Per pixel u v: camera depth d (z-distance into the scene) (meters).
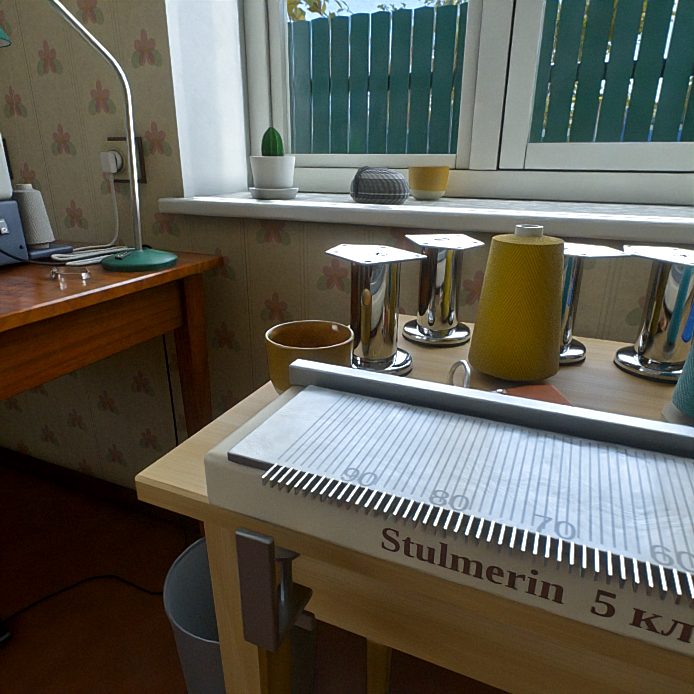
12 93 1.156
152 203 1.095
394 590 0.358
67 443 1.495
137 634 1.073
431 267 0.597
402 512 0.254
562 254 0.475
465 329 0.632
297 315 1.037
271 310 1.059
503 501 0.248
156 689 0.962
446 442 0.299
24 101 1.150
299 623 0.344
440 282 0.599
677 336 0.513
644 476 0.268
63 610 1.128
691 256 0.506
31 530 1.368
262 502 0.290
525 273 0.467
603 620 0.227
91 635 1.070
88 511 1.441
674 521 0.235
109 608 1.134
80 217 1.192
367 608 0.374
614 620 0.225
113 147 1.053
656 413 0.455
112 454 1.426
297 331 0.491
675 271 0.497
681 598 0.210
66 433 1.482
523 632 0.325
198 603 0.919
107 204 1.147
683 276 0.494
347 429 0.313
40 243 0.917
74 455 1.500
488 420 0.325
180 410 1.261
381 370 0.513
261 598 0.301
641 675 0.301
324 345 0.496
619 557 0.215
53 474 1.547
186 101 1.023
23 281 0.786
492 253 0.490
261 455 0.285
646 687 0.302
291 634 0.758
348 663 1.013
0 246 0.846
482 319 0.506
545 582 0.232
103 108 1.069
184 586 0.879
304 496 0.257
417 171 0.986
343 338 0.478
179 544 1.321
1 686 0.966
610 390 0.500
